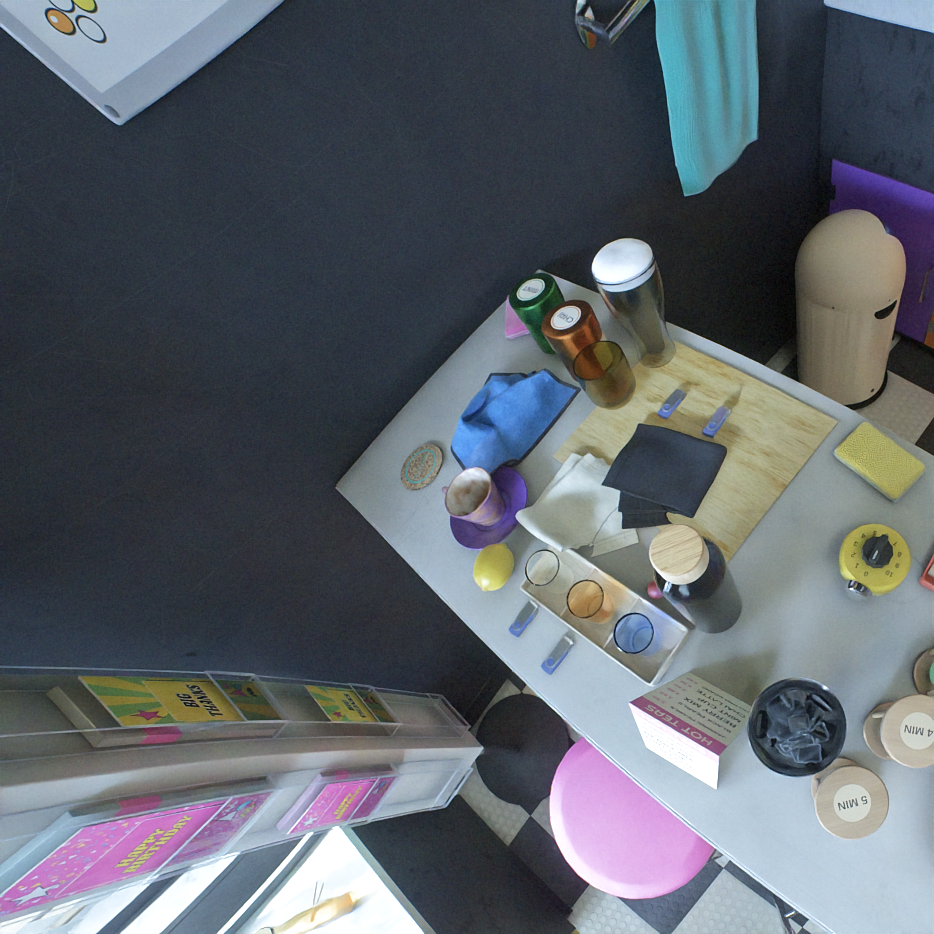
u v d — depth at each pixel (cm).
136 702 52.9
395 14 53.2
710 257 117.5
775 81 98.2
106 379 51.2
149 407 54.0
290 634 82.2
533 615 62.5
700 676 58.3
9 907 47.3
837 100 110.8
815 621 58.3
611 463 67.0
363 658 100.7
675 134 80.3
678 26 69.7
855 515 61.1
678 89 75.0
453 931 99.1
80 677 52.2
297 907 98.1
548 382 71.8
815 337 140.2
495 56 60.5
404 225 61.9
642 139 81.8
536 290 64.9
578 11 64.6
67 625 59.9
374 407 72.8
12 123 42.3
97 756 48.7
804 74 103.8
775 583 60.1
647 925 134.3
